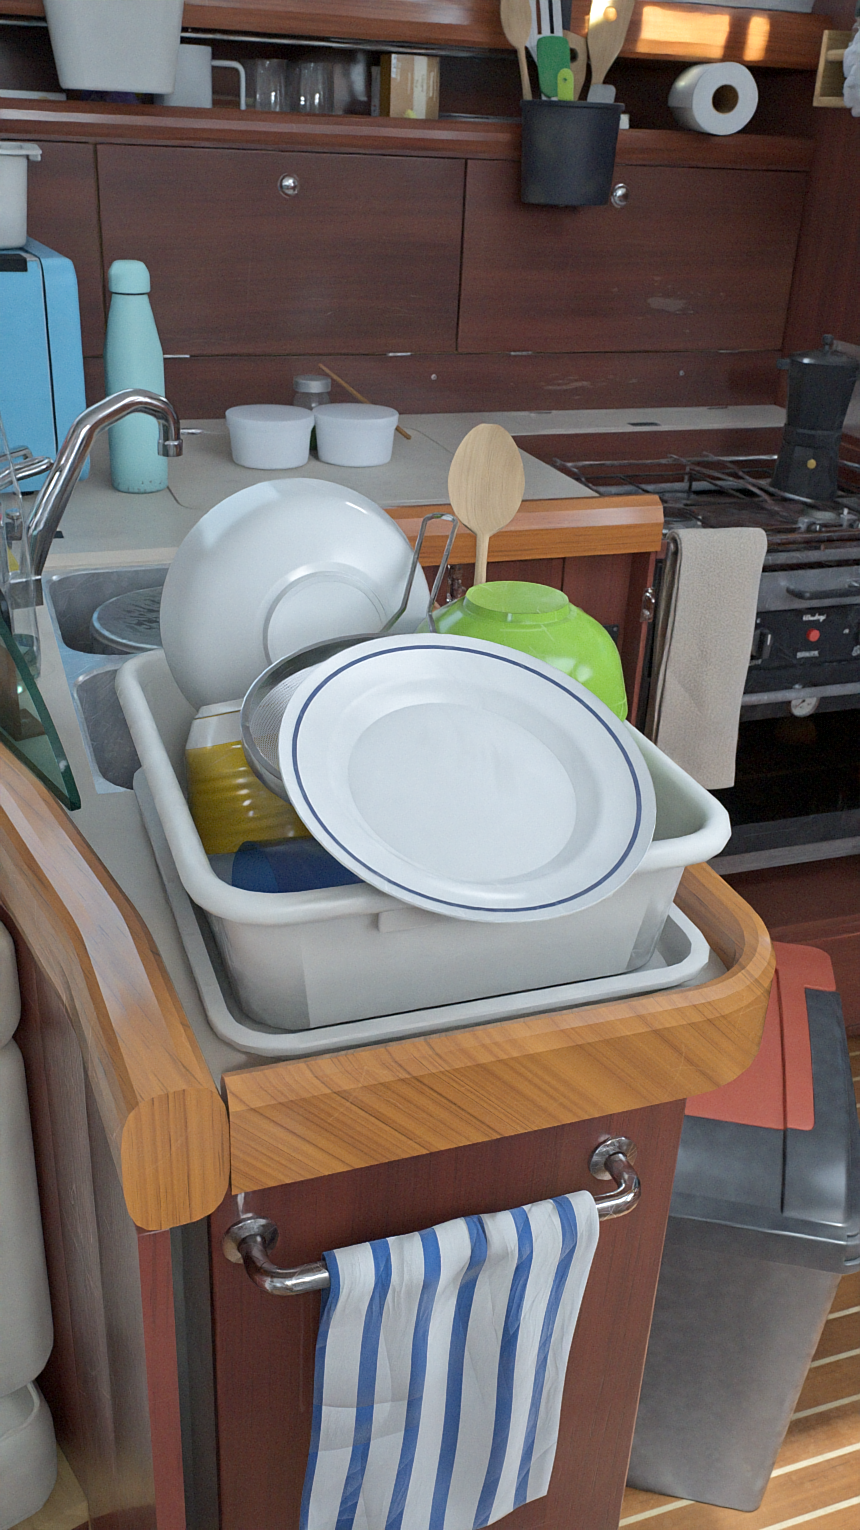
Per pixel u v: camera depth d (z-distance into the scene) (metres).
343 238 2.016
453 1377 0.766
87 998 0.666
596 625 0.822
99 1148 0.723
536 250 2.124
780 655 1.848
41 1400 1.030
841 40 1.923
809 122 2.216
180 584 0.860
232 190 1.935
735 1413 1.353
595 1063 0.672
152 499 1.629
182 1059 0.612
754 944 0.733
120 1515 0.919
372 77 2.082
